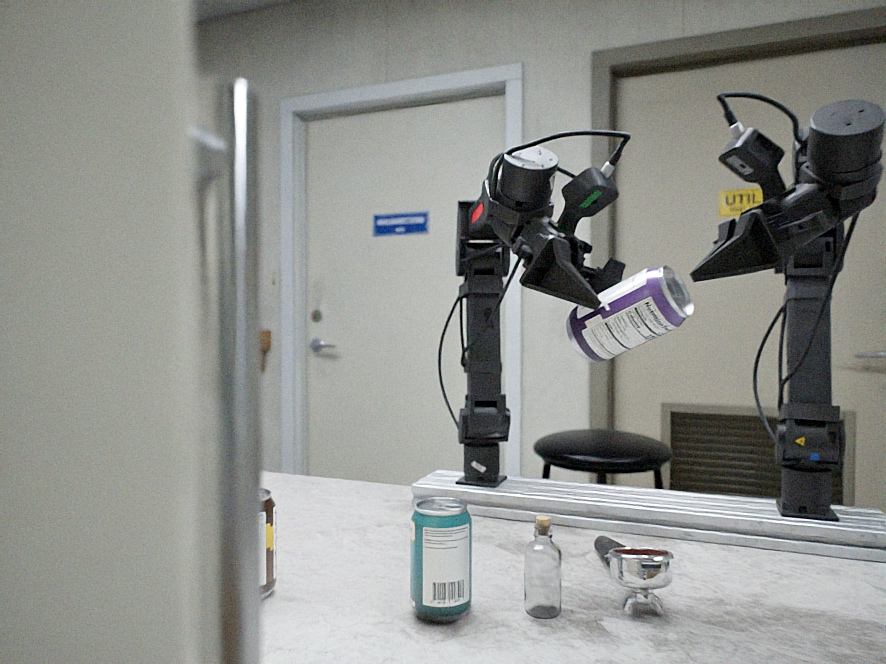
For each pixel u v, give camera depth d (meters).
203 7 3.058
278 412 3.069
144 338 0.097
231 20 3.127
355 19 2.873
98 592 0.090
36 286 0.082
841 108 0.625
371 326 2.957
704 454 2.449
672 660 0.587
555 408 2.572
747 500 0.978
